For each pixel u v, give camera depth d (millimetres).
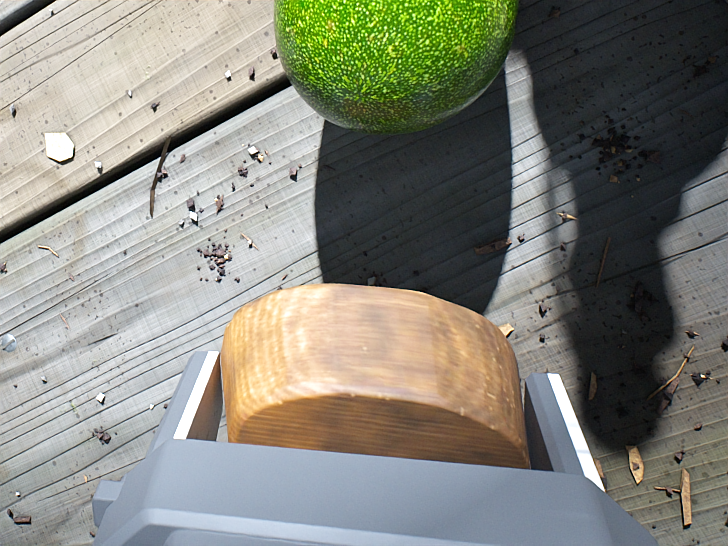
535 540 166
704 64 281
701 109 281
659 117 285
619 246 288
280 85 347
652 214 285
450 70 227
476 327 246
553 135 297
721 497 274
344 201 322
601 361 288
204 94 344
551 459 206
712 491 275
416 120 237
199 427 235
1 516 371
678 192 282
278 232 331
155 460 198
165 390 346
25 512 367
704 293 278
